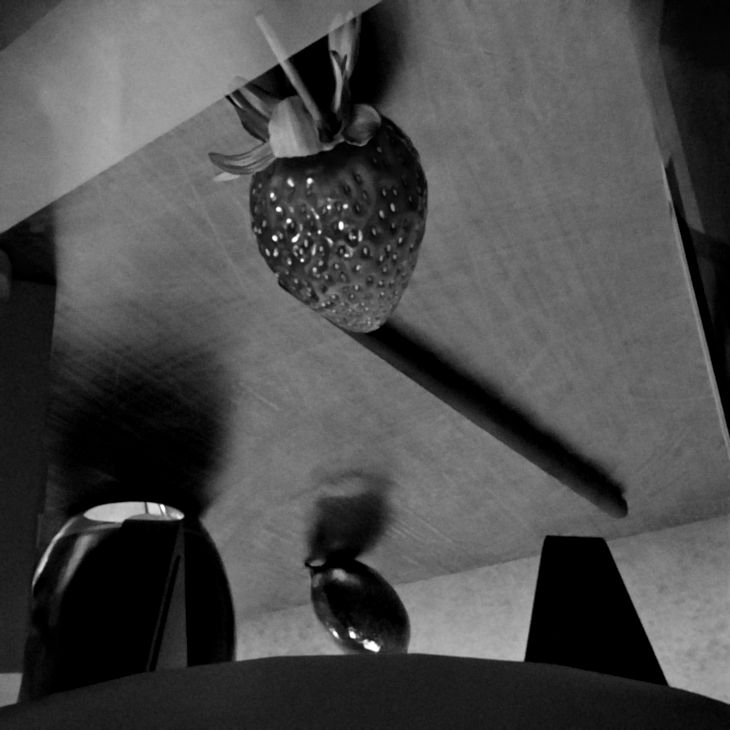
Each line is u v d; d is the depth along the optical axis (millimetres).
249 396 253
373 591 392
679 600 417
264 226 142
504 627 452
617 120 163
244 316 214
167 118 154
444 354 240
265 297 207
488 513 369
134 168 164
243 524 356
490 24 141
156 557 55
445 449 301
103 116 152
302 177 135
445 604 472
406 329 226
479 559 434
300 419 270
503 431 273
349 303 147
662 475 344
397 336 229
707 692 399
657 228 195
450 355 241
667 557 426
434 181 175
